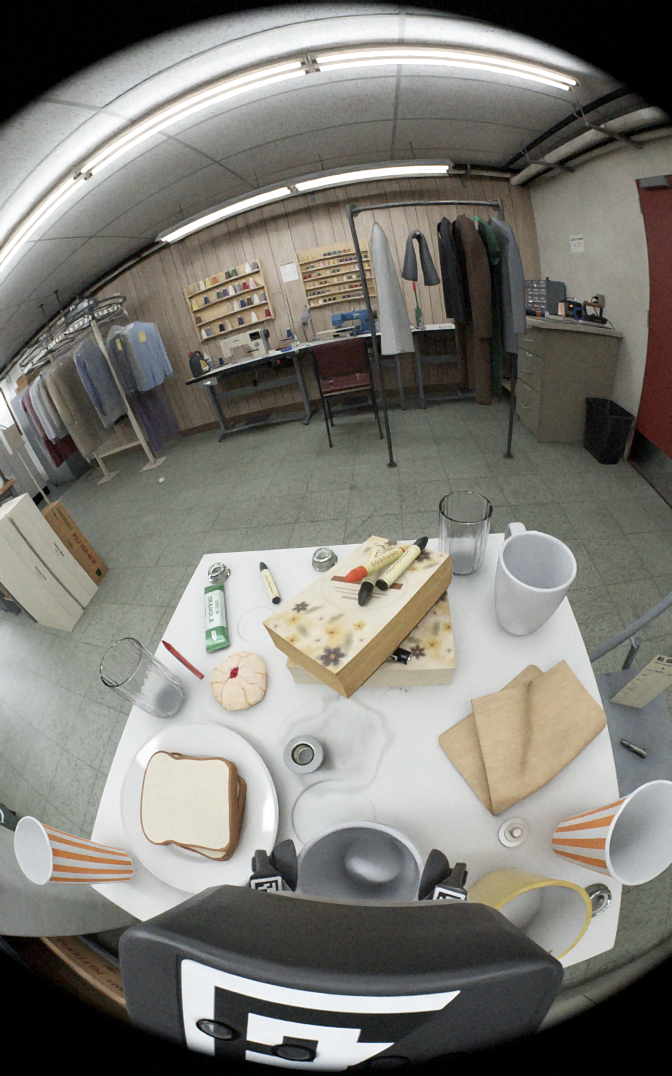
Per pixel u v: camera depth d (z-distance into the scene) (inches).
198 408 139.75
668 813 2.94
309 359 121.42
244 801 9.28
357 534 65.48
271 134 33.46
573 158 25.49
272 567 19.67
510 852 6.32
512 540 12.24
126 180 31.38
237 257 92.00
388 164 47.90
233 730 12.08
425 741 10.51
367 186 69.79
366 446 95.54
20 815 22.29
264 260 93.22
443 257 49.24
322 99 21.40
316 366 84.86
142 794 8.75
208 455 119.42
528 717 9.68
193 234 83.29
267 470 96.40
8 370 115.42
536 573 13.12
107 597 65.67
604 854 2.97
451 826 7.74
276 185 55.20
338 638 10.35
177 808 8.40
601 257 45.92
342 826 5.91
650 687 14.06
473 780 8.72
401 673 11.94
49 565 54.52
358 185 69.76
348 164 57.50
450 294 54.51
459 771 9.28
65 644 55.59
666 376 41.97
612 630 36.63
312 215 79.82
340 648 9.93
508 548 12.39
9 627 63.72
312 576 18.45
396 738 10.85
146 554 75.88
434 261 88.38
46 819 23.74
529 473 70.21
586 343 58.24
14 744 34.43
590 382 64.93
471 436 89.35
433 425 99.39
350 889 6.00
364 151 48.90
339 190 71.79
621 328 52.28
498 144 35.78
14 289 46.21
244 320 110.49
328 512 73.21
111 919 11.10
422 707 11.61
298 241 87.63
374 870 6.82
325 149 45.88
